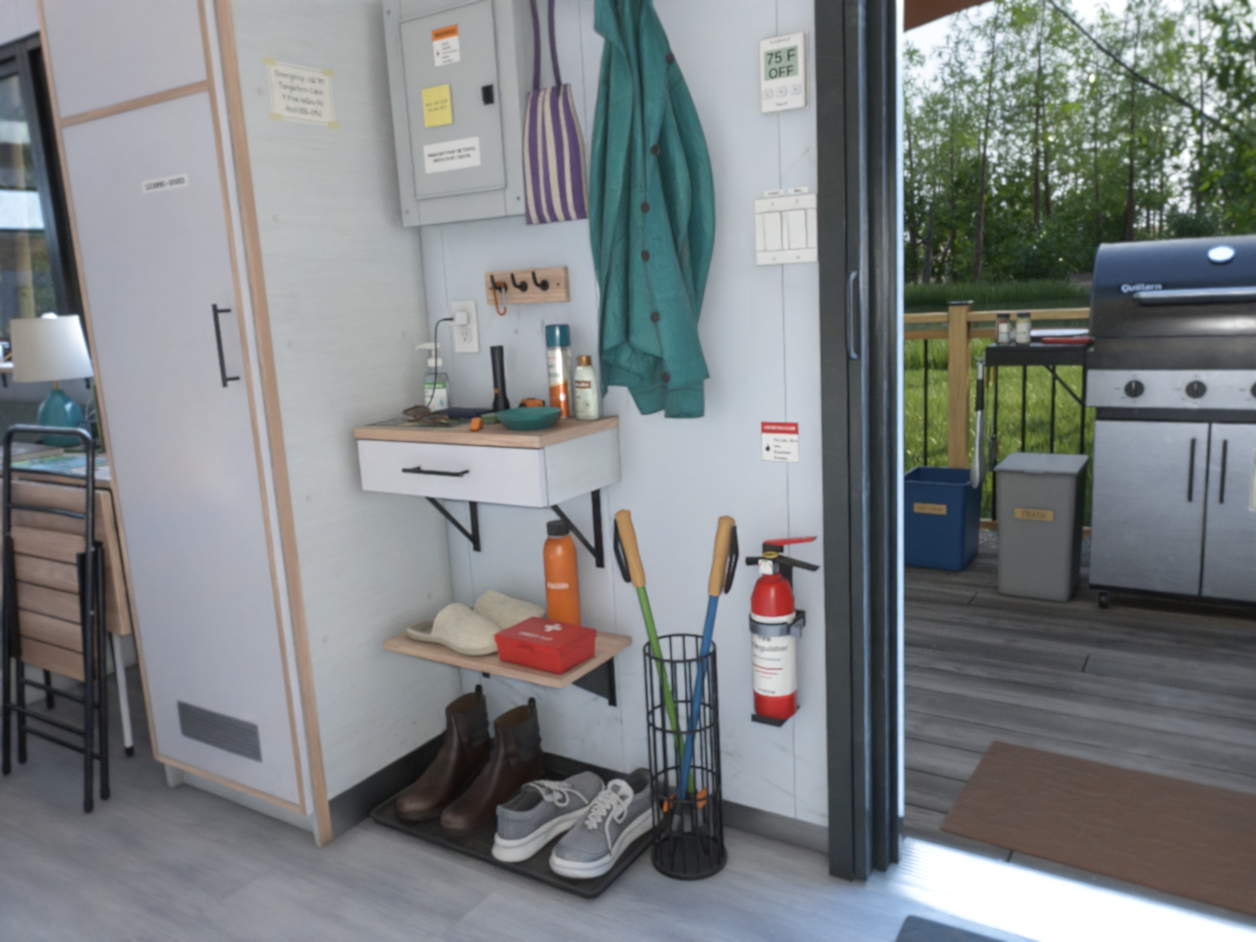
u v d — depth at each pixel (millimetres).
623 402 1937
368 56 1992
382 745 2130
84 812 2190
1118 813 1953
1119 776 2093
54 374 2665
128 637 3076
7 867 1986
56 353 2668
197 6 1691
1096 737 2281
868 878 1788
